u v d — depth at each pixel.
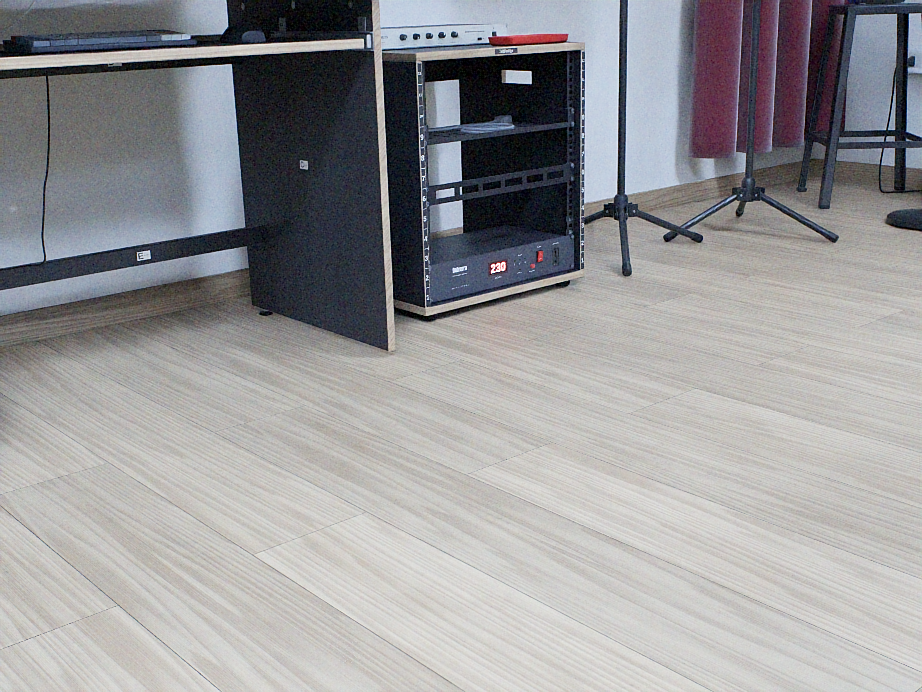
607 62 3.573
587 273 3.007
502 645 1.292
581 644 1.289
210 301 2.799
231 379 2.235
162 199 2.673
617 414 1.992
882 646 1.269
